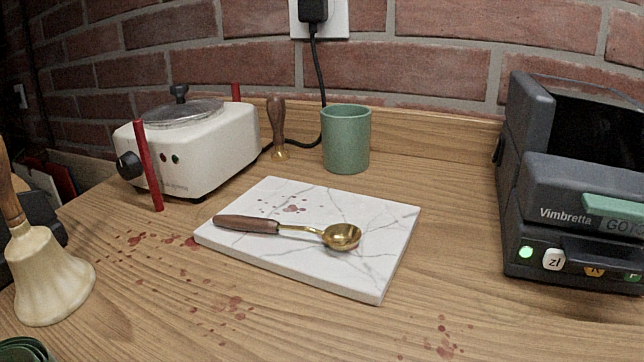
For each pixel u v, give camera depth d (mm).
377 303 216
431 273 244
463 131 394
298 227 260
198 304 221
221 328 203
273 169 412
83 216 323
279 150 432
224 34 467
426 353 183
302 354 187
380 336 197
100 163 735
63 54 644
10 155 838
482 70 364
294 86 470
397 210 301
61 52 644
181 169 318
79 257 261
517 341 182
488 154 394
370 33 396
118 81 604
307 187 344
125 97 617
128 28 532
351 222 287
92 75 632
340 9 389
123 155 326
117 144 345
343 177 388
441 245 273
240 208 311
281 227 264
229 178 394
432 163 416
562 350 169
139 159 333
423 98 410
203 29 478
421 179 379
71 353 172
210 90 529
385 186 366
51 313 190
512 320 197
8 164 171
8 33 732
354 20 394
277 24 432
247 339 196
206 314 213
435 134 410
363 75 423
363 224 284
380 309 216
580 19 289
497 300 214
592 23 284
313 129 474
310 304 222
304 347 191
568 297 207
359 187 366
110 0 517
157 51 532
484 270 242
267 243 264
